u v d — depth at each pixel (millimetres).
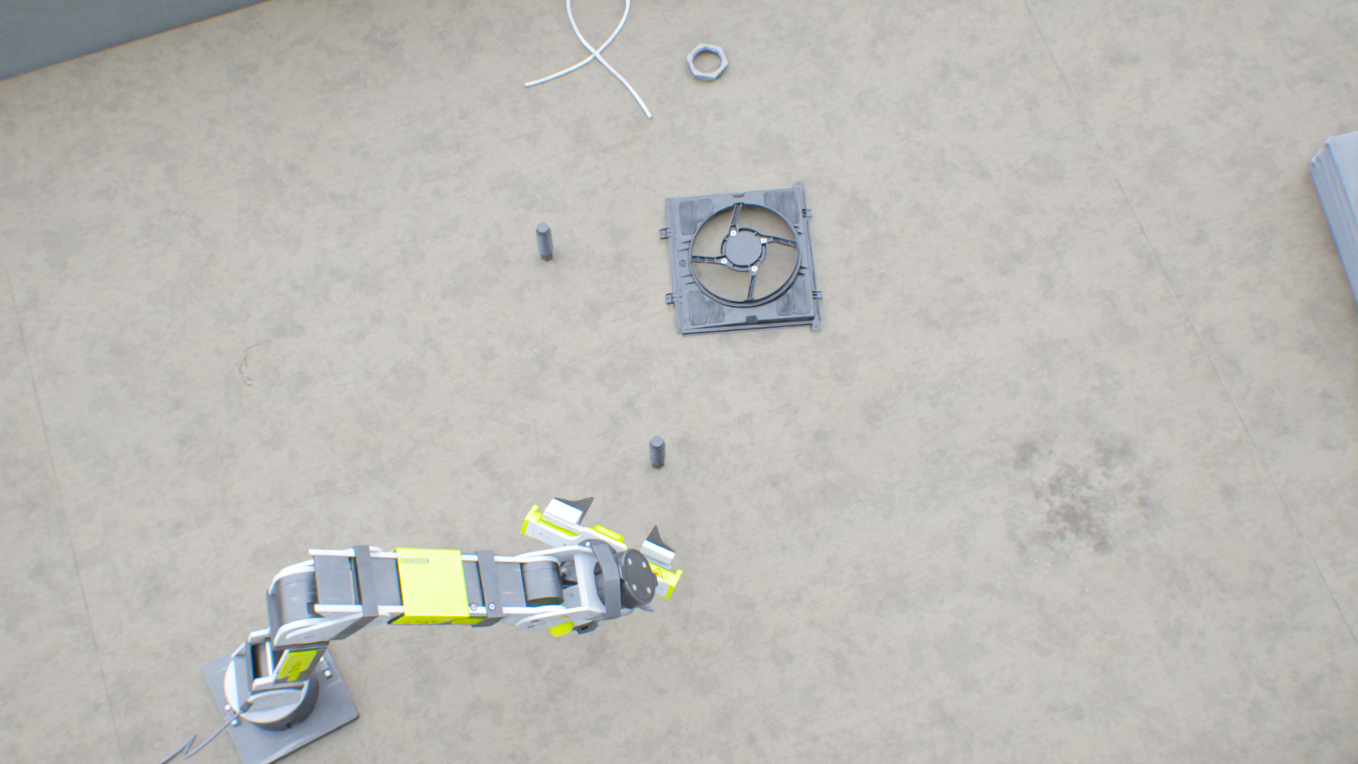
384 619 1552
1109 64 2231
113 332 2089
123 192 2162
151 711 1915
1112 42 2244
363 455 2029
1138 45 2242
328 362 2074
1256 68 2229
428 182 2167
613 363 2073
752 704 1918
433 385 2063
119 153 2183
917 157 2180
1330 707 1916
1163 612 1957
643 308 2101
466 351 2079
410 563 1580
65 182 2167
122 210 2152
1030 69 2228
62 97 2214
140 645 1944
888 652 1940
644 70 2228
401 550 1579
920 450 2031
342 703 1903
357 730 1907
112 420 2046
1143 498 2009
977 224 2144
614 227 2143
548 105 2209
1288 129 2195
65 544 1988
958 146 2186
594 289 2110
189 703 1919
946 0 2269
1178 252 2129
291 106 2208
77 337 2087
